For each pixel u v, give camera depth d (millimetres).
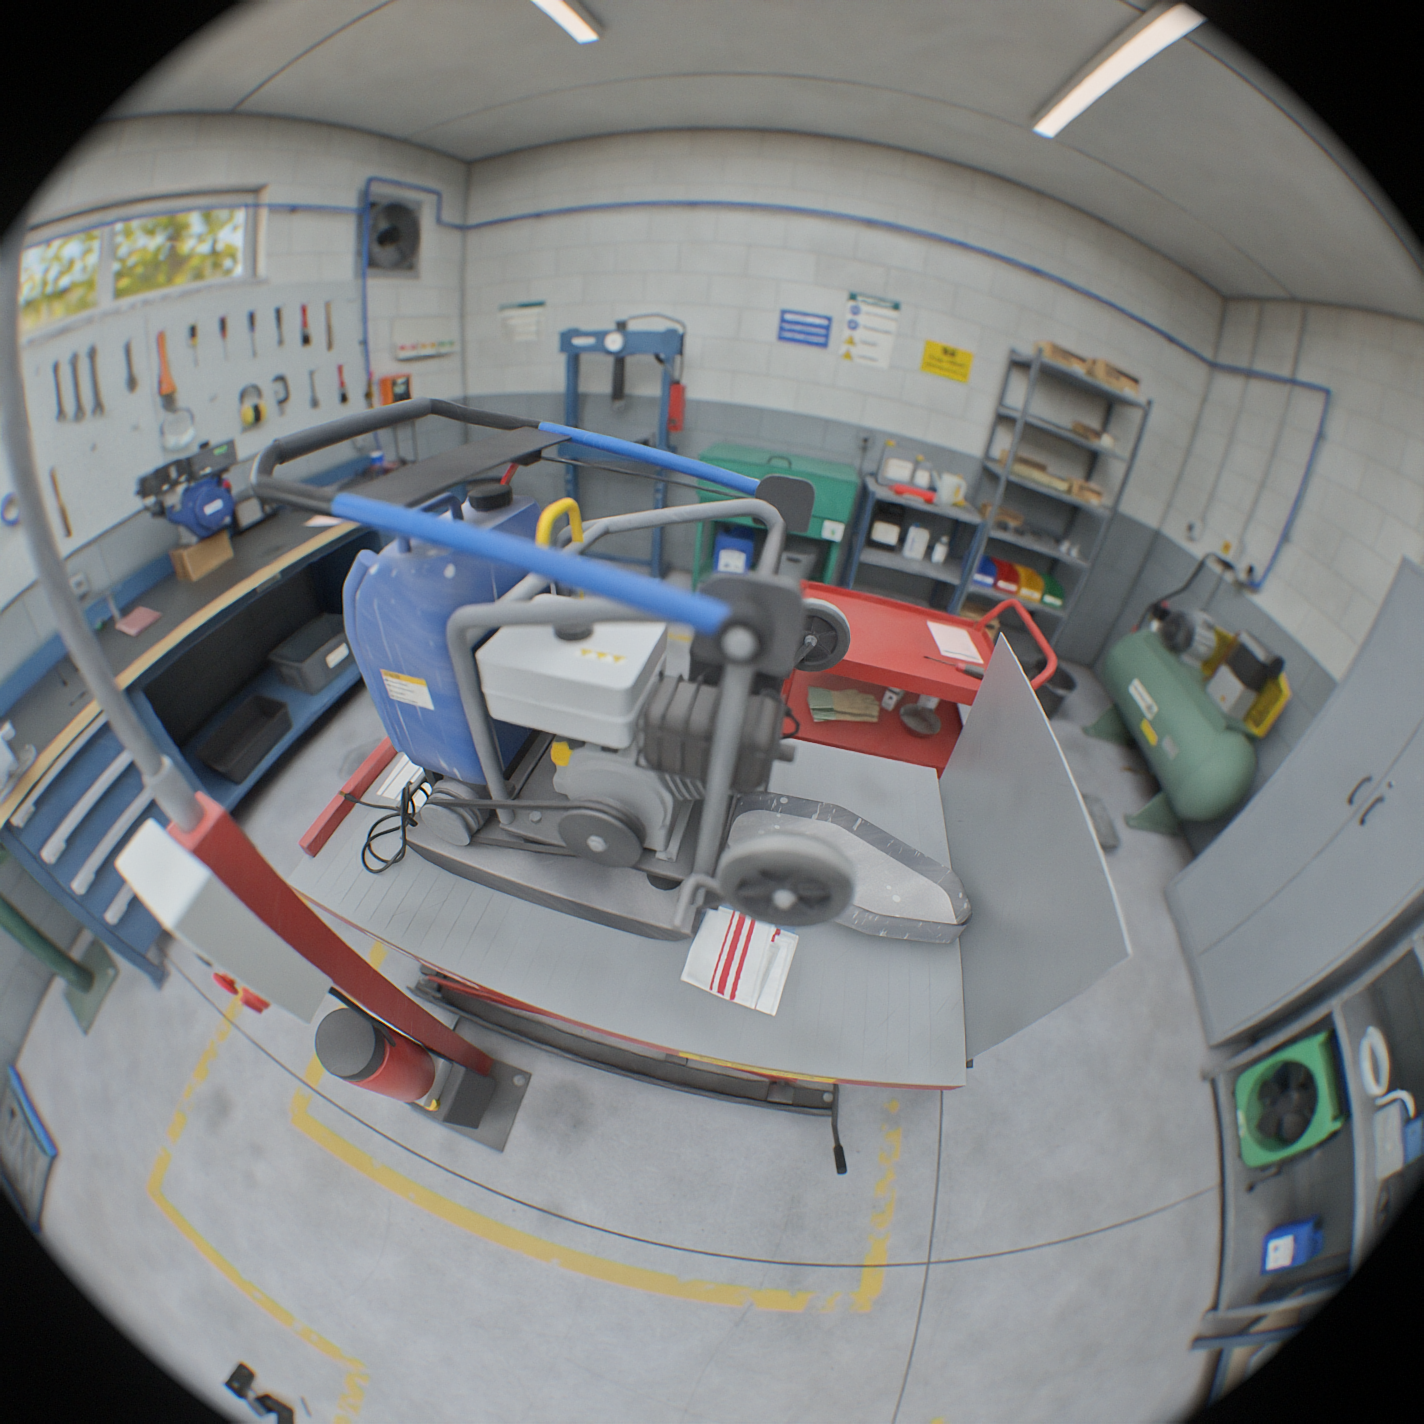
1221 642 1616
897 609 1585
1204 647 1673
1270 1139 478
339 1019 545
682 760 552
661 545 3022
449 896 771
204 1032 798
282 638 1953
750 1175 889
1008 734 766
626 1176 863
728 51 752
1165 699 1752
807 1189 859
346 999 488
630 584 367
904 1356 437
